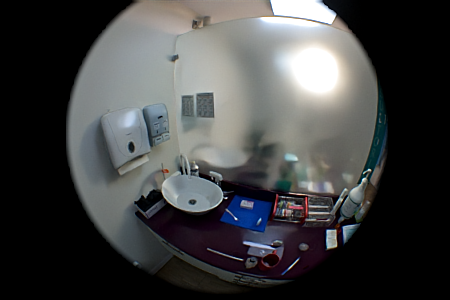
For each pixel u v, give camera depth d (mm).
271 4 588
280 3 543
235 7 748
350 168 550
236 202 851
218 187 823
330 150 603
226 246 505
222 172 959
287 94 638
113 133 448
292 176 748
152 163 823
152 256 651
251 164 844
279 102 669
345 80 453
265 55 618
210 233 592
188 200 826
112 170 514
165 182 835
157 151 864
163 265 726
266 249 462
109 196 462
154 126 726
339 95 501
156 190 768
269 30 552
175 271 690
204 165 1011
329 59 463
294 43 525
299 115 642
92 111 372
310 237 456
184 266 795
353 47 335
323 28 396
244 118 777
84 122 330
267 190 824
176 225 619
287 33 517
